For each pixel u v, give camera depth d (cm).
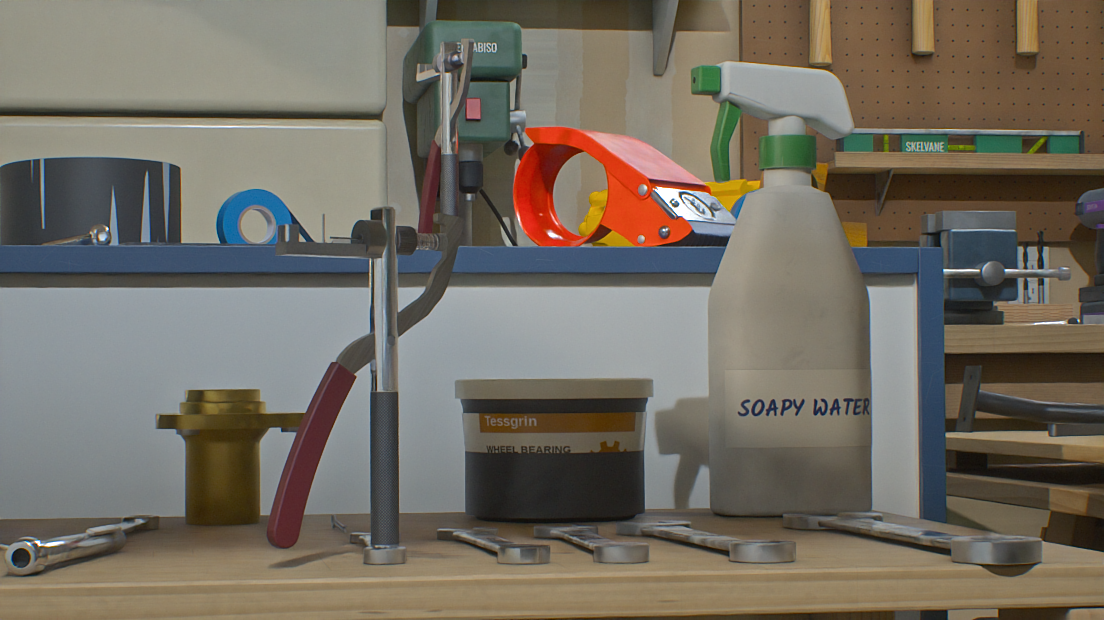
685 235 162.6
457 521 129.7
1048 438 182.9
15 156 278.4
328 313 154.0
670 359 157.5
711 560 100.5
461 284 155.5
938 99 371.5
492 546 104.3
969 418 204.1
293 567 98.3
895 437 159.8
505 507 128.2
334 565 99.2
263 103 283.3
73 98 279.7
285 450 153.3
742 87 133.3
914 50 367.3
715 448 133.3
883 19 370.5
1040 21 374.5
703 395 157.8
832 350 132.5
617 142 170.0
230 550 108.5
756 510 131.2
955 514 372.0
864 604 96.5
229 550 108.5
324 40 284.6
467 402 130.5
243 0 283.2
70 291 151.5
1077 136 370.7
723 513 132.6
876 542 110.8
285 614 92.8
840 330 132.8
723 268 133.9
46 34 279.4
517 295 156.0
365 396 154.2
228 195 282.2
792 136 133.7
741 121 367.2
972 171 366.4
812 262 132.8
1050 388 316.3
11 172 181.1
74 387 151.3
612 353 156.9
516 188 172.1
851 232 164.0
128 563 101.1
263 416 127.3
